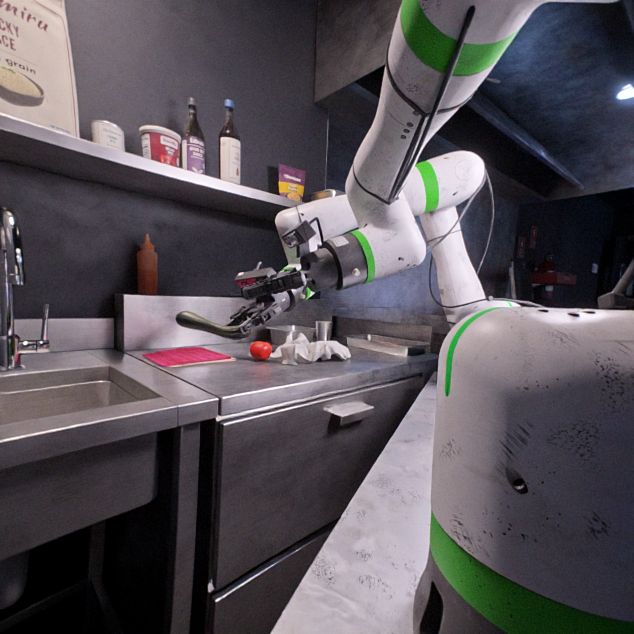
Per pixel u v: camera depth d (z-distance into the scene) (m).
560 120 2.798
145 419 0.633
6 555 0.593
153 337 1.233
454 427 0.250
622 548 0.206
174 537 0.737
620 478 0.202
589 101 2.562
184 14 1.322
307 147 1.723
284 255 1.689
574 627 0.213
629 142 2.933
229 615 0.791
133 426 0.622
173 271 1.356
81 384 0.945
